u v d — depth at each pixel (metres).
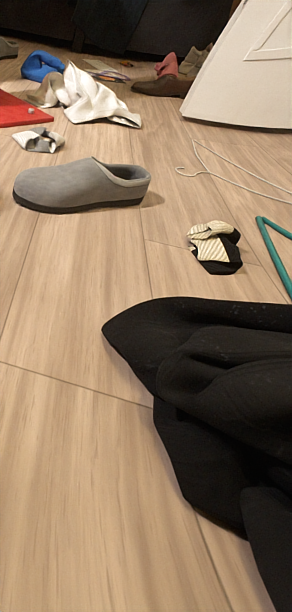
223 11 1.791
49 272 0.469
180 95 1.379
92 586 0.240
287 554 0.252
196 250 0.547
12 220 0.558
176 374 0.283
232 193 0.749
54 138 0.791
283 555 0.252
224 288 0.493
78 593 0.237
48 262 0.486
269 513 0.263
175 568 0.255
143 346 0.337
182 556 0.260
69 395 0.332
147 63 1.953
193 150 0.937
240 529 0.279
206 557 0.263
